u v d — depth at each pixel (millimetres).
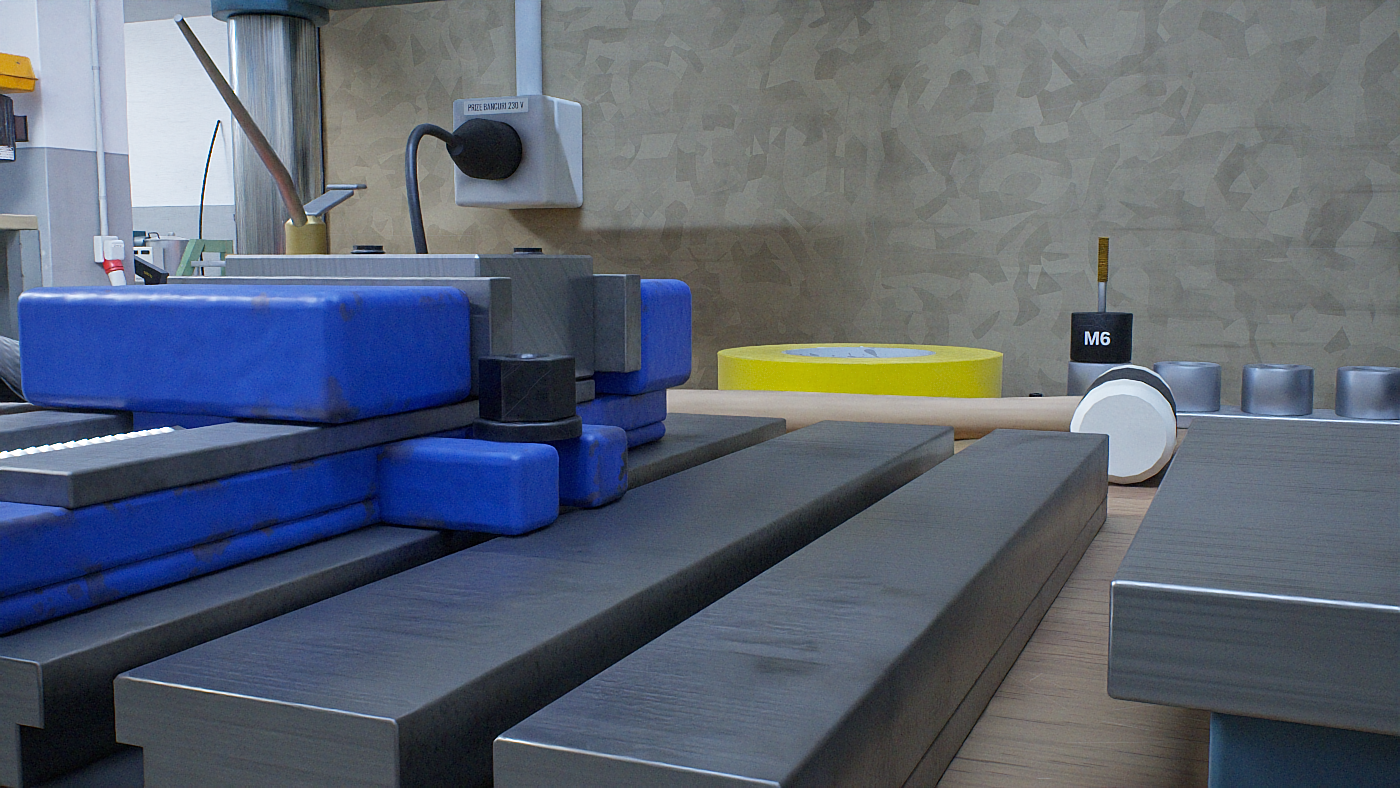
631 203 900
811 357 651
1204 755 231
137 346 284
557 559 255
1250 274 750
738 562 273
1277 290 745
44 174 4964
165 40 10102
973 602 239
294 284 329
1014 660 282
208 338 276
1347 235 728
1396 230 719
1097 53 771
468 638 202
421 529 284
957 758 229
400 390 282
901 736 194
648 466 376
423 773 172
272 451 255
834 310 850
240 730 176
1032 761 228
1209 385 680
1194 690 166
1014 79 791
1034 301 799
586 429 311
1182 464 263
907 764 198
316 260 338
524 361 289
